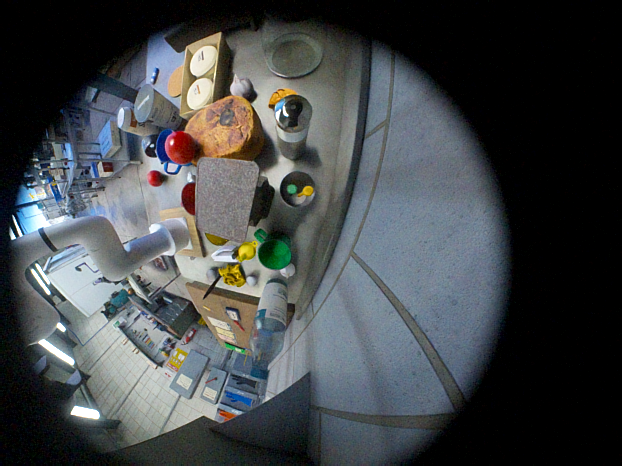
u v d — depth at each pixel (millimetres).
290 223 290
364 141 103
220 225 148
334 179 197
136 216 1569
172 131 143
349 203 170
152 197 1270
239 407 746
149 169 1027
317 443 64
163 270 1823
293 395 149
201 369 1658
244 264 403
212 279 432
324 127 148
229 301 562
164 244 292
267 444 78
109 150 598
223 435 86
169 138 108
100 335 1538
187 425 78
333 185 204
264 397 661
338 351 130
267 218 297
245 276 434
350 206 167
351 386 79
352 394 71
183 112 142
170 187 300
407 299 57
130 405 764
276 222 298
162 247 287
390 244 83
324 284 251
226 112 112
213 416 1070
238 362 1183
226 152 152
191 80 100
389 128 55
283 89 110
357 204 145
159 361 1658
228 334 877
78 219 84
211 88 108
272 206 277
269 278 410
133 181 1165
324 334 189
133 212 1534
